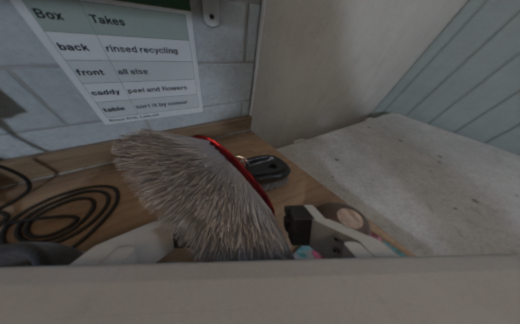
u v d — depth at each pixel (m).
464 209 0.356
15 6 0.161
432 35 0.602
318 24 0.339
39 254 0.083
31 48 0.185
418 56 0.675
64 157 0.275
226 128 0.414
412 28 0.509
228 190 0.065
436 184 0.412
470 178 0.441
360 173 0.422
